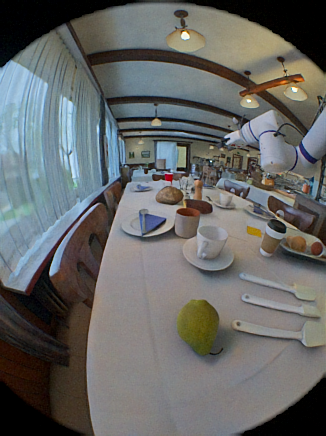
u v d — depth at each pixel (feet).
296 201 2.761
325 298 0.347
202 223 1.638
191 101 7.051
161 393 0.228
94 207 1.628
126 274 0.906
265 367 0.221
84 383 0.888
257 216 1.881
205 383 0.254
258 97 3.994
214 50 1.502
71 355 1.392
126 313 0.626
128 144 22.346
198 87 4.948
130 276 0.890
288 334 0.309
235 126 11.187
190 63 2.510
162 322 0.584
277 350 0.274
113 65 2.634
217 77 3.474
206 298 0.709
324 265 0.620
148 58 2.273
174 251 1.153
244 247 1.152
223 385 0.221
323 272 0.573
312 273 0.635
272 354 0.269
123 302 0.693
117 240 1.310
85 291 0.868
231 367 0.299
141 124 13.810
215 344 0.437
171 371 0.334
